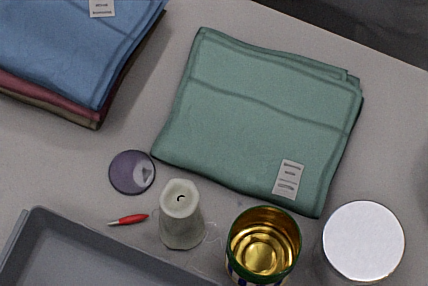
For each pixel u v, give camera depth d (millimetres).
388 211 991
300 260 1071
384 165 1115
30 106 1128
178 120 1103
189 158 1086
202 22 1176
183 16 1178
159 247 1071
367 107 1141
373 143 1125
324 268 1008
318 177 1082
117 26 1086
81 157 1107
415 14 1692
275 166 1083
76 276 1052
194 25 1174
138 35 1093
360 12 1711
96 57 1066
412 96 1148
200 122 1100
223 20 1177
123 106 1132
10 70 1061
